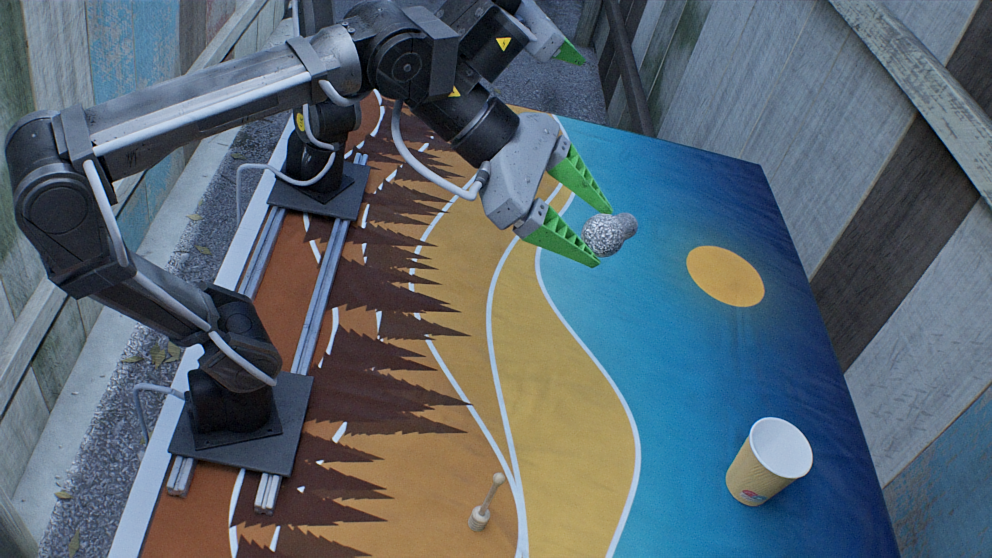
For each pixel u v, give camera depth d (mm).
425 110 608
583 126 1466
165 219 2258
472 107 607
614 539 809
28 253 1415
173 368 1869
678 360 1043
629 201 1308
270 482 746
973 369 901
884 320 1138
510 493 825
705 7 2270
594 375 986
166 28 1946
